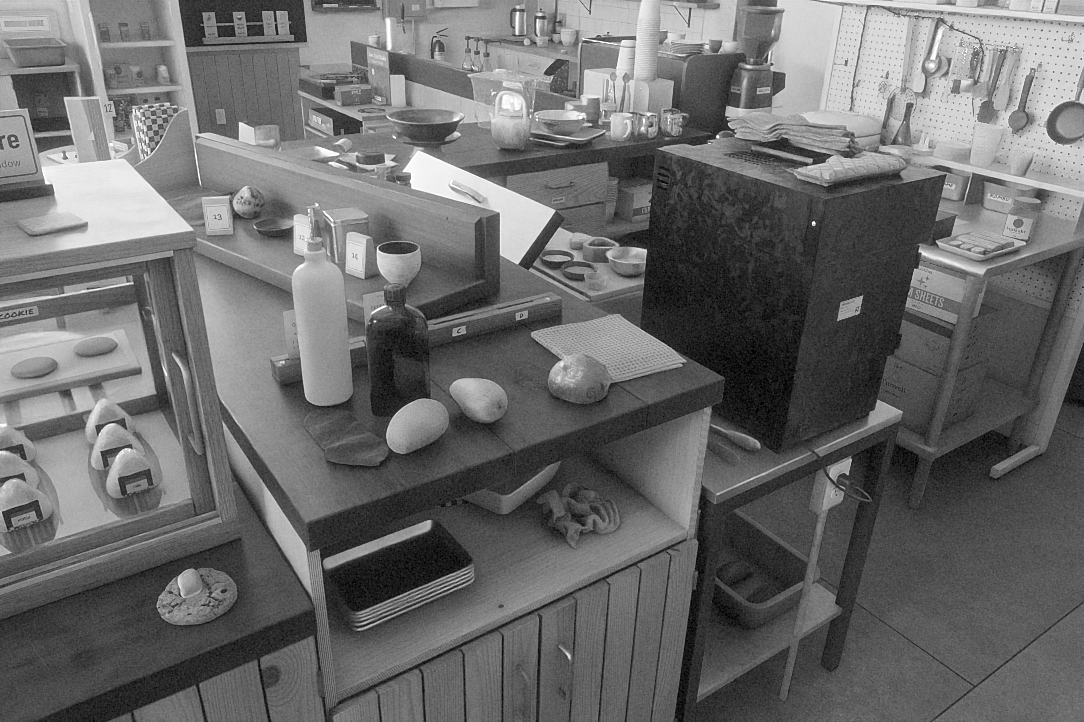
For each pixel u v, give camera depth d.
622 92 3.388
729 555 2.323
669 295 1.890
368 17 7.023
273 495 1.193
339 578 1.426
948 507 2.928
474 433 1.279
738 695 2.169
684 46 3.545
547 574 1.501
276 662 1.138
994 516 2.888
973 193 3.061
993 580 2.593
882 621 2.426
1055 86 2.871
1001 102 2.994
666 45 4.074
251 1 6.453
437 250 1.786
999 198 2.962
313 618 1.142
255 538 1.260
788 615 2.125
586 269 2.295
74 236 1.010
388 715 1.308
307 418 1.301
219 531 1.232
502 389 1.299
